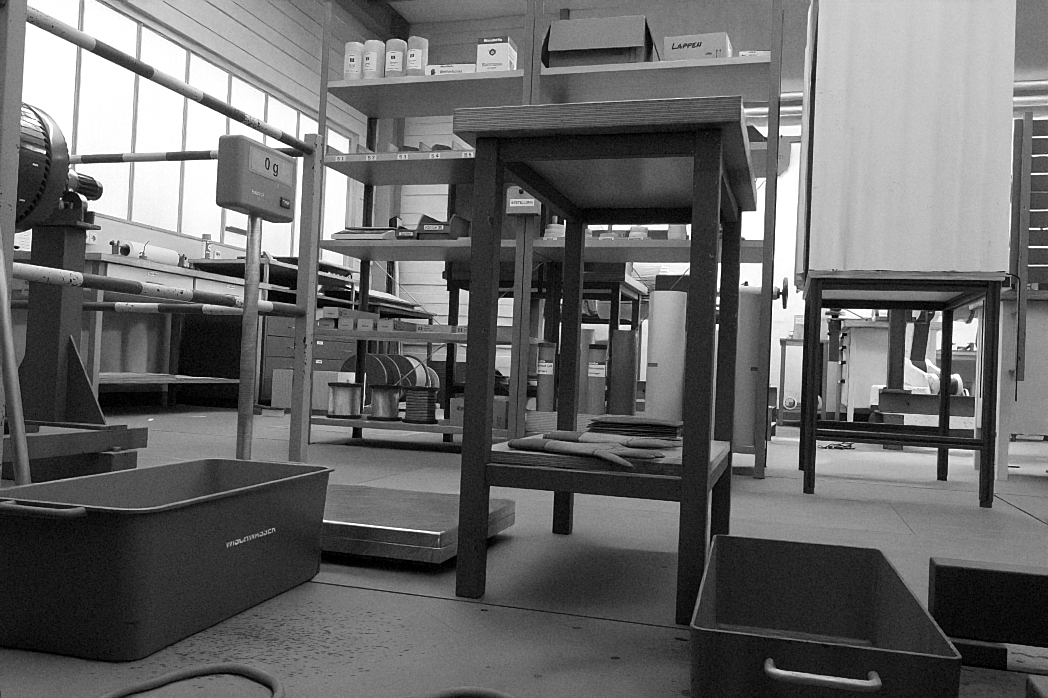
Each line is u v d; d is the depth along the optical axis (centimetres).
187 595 114.9
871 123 289.7
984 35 281.1
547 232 368.1
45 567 107.4
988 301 281.3
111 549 105.0
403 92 395.9
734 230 192.9
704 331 133.0
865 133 289.5
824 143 294.2
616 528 212.9
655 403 351.2
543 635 124.4
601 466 141.1
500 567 165.7
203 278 548.1
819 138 293.9
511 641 121.1
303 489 143.4
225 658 109.2
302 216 258.4
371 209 440.3
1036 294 360.4
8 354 140.4
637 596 148.6
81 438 231.9
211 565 119.6
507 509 192.5
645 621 133.8
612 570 167.4
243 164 184.3
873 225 289.0
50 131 227.7
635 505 251.6
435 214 962.4
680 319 352.0
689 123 131.8
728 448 185.9
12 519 108.3
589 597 146.6
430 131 967.1
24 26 159.7
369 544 159.6
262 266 654.4
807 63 307.1
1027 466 440.7
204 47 672.6
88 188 256.7
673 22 892.8
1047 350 362.5
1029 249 357.8
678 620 132.8
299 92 798.9
